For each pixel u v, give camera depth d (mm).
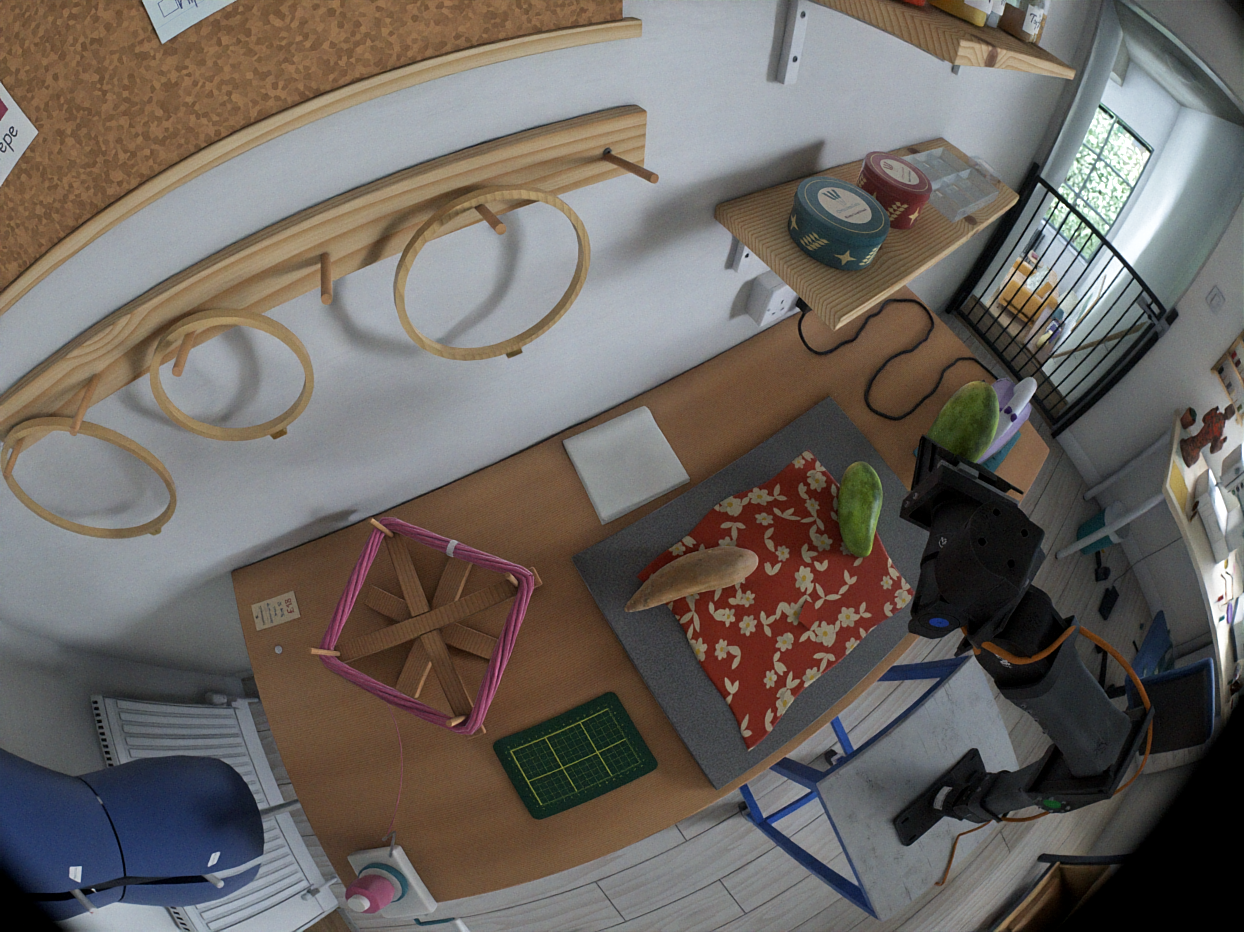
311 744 443
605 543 621
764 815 844
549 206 412
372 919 597
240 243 285
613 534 629
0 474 248
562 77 322
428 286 414
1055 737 119
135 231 235
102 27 130
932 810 288
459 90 295
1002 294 4826
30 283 186
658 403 768
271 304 321
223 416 394
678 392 778
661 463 698
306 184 290
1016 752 666
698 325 708
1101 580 940
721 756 421
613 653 536
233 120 222
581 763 440
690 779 414
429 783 422
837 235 409
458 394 552
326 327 389
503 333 510
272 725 453
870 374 768
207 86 197
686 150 434
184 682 881
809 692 456
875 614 505
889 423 703
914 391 736
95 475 340
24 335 211
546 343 560
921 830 272
